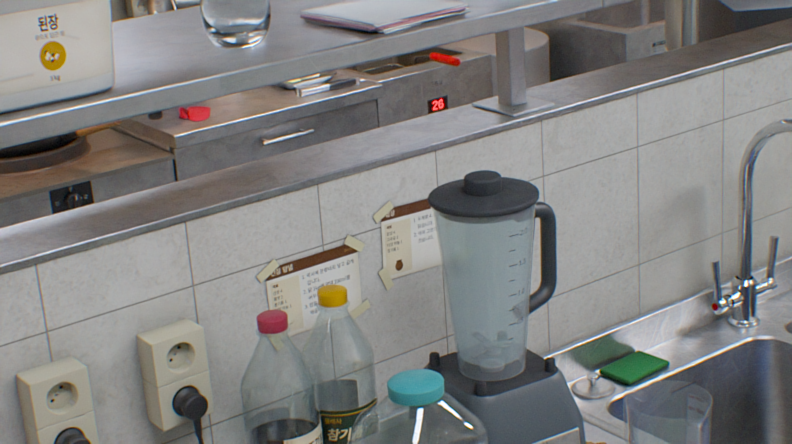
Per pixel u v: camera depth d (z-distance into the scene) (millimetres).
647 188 2290
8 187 3674
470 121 2090
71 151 3854
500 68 2131
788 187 2508
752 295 2400
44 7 1485
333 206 1923
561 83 2263
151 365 1770
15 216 3642
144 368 1791
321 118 4138
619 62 4818
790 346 2353
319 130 4144
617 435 2092
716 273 2353
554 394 1848
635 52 4806
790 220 2534
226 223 1828
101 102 1531
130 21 1942
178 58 1700
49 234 1741
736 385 2377
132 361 1792
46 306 1703
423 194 2013
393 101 4293
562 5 1897
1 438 1708
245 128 3956
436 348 2096
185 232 1794
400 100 4308
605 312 2299
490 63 4487
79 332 1738
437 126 2077
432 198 1801
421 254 2034
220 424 1896
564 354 2240
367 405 1862
